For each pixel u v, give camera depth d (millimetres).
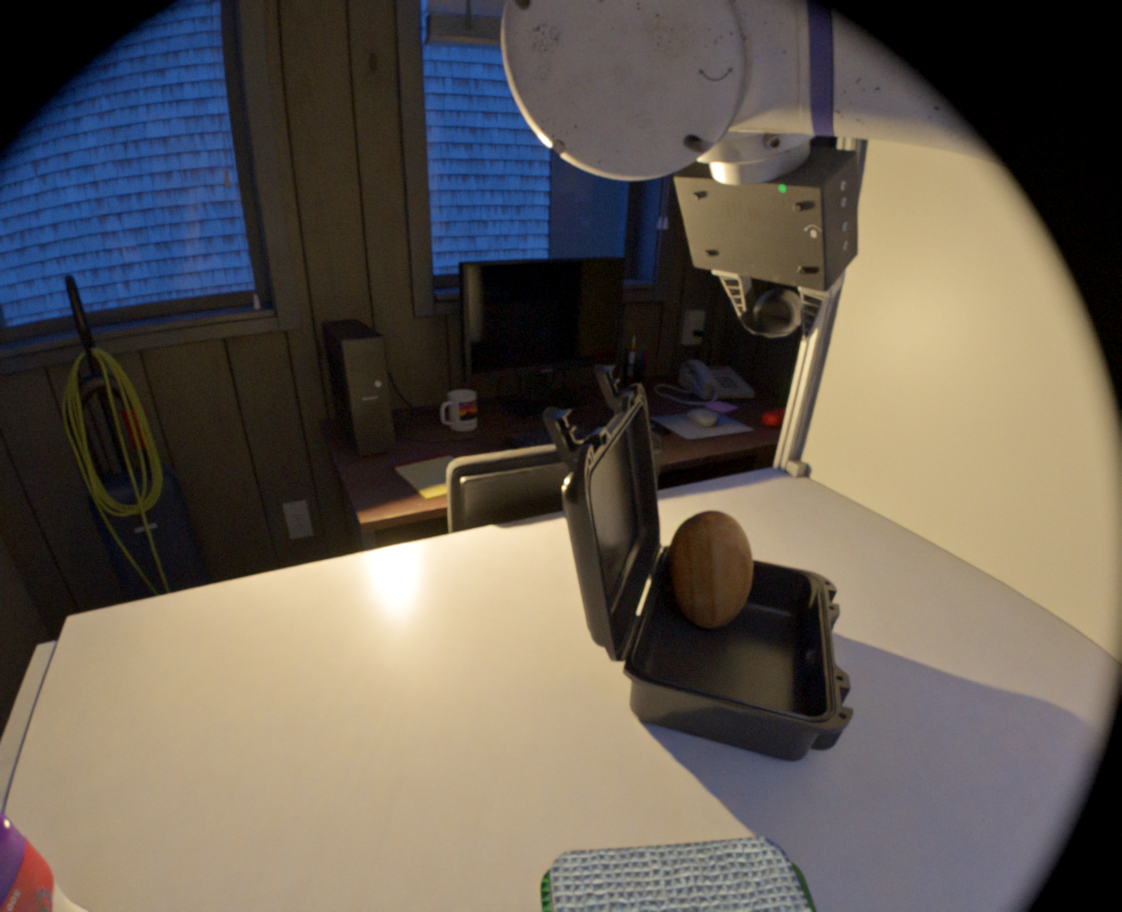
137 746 536
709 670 622
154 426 1483
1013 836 422
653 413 1669
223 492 1650
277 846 451
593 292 1611
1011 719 539
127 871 424
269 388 1559
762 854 429
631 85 188
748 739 516
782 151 299
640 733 553
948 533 828
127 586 1365
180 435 1523
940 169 686
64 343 1270
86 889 406
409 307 1599
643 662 615
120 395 1219
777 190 328
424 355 1685
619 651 546
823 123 187
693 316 1951
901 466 883
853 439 960
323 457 1720
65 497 1470
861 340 899
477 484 933
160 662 644
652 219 1766
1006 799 457
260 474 1669
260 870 433
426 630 692
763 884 407
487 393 1826
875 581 769
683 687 512
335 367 1385
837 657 638
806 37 154
